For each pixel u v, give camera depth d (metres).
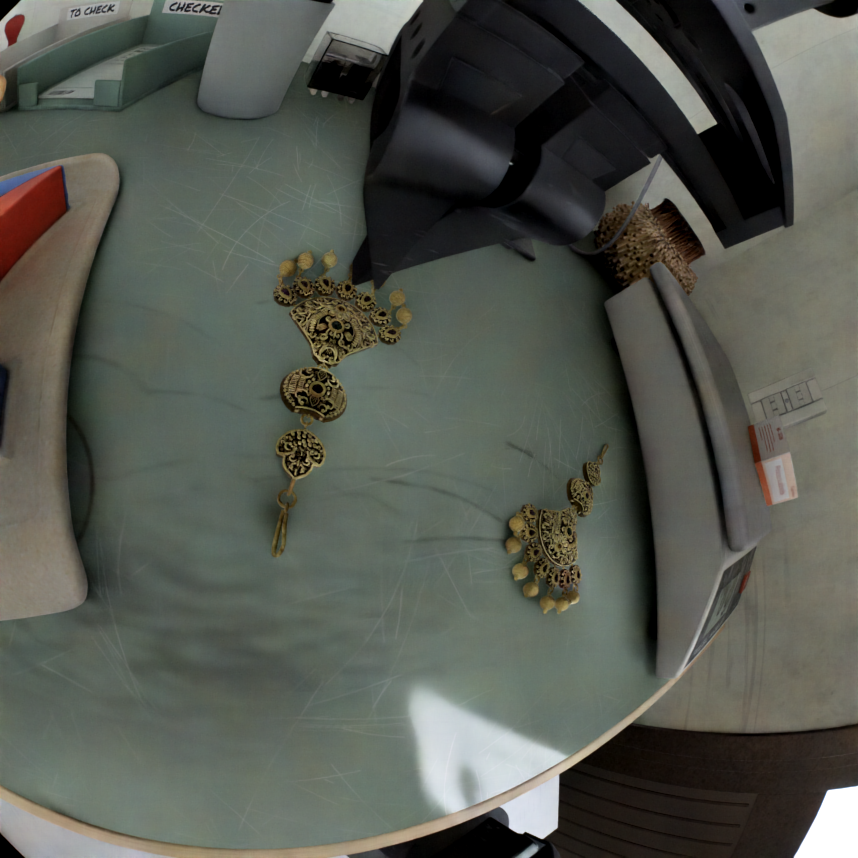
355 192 0.170
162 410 0.087
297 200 0.144
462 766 0.097
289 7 0.069
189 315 0.100
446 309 0.178
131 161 0.089
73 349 0.069
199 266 0.106
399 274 0.167
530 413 0.190
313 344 0.124
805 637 0.225
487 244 0.076
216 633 0.076
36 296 0.051
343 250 0.151
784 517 0.316
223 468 0.095
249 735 0.066
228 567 0.086
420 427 0.144
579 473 0.200
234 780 0.054
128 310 0.085
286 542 0.099
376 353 0.143
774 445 0.226
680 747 0.289
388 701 0.096
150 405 0.085
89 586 0.056
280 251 0.130
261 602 0.088
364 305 0.144
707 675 0.328
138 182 0.091
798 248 0.315
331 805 0.066
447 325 0.174
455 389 0.163
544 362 0.216
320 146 0.168
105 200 0.073
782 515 0.319
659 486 0.217
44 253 0.054
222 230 0.115
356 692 0.092
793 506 0.307
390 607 0.111
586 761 0.450
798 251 0.316
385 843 0.064
